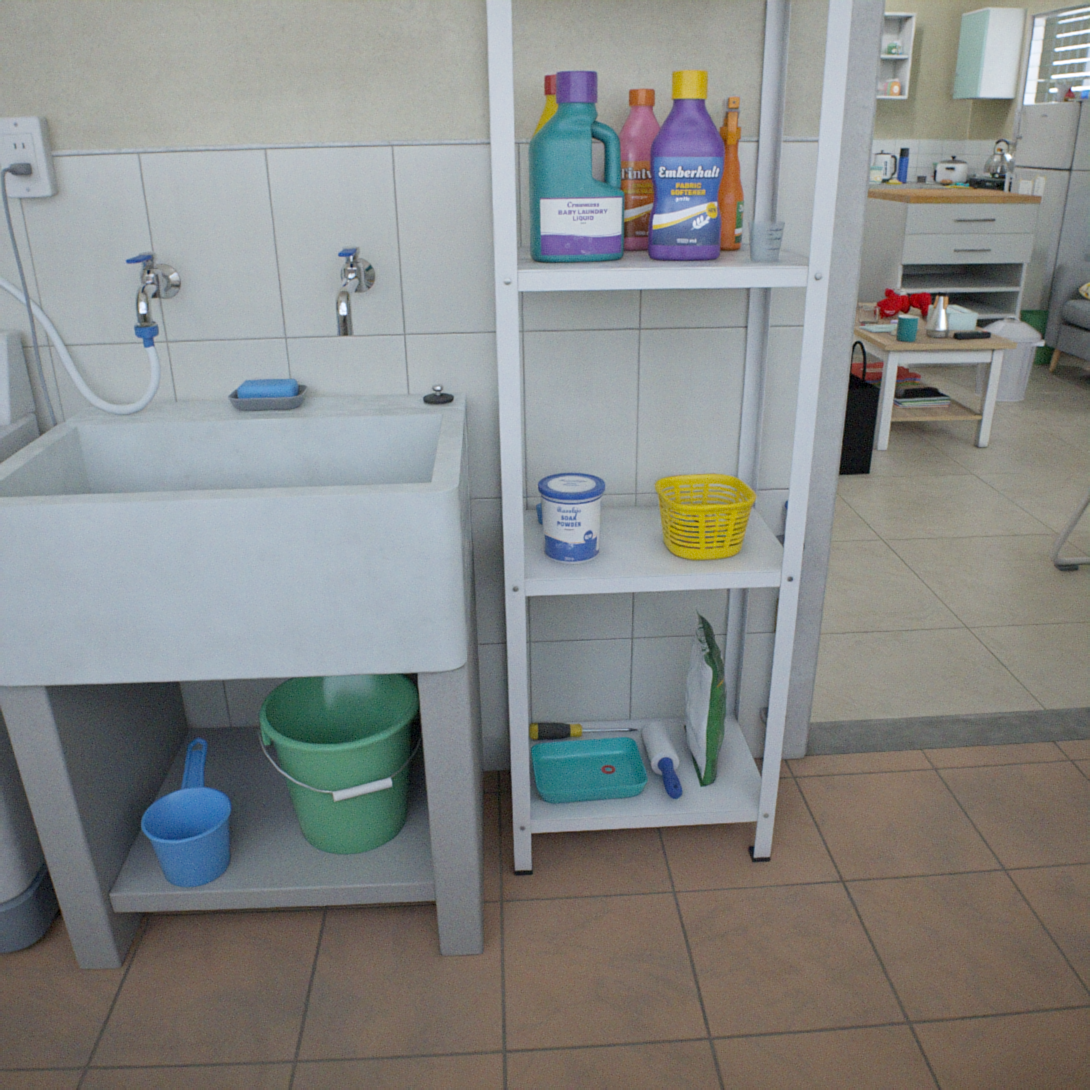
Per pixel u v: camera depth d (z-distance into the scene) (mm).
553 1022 1396
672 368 1655
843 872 1676
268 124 1466
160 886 1467
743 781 1730
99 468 1517
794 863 1700
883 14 1454
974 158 7457
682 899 1624
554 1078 1309
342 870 1500
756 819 1669
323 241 1538
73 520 1167
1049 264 5534
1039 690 2214
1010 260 5095
